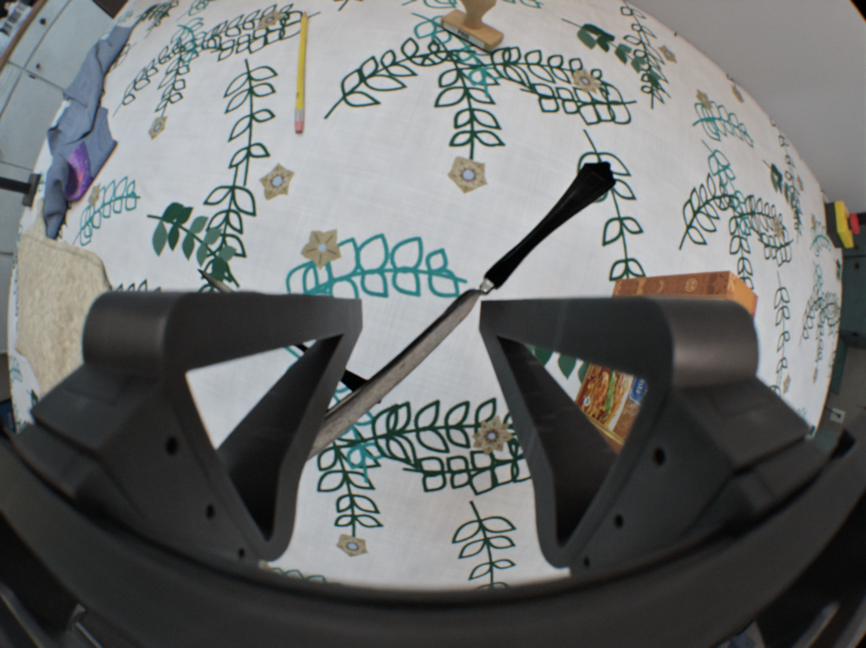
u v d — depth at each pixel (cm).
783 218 24.0
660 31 22.0
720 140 23.3
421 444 25.6
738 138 23.2
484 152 23.8
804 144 19.9
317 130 23.6
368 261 24.5
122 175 23.4
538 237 11.0
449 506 26.1
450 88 23.3
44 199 21.8
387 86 23.3
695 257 24.5
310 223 24.2
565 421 6.3
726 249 24.4
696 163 23.7
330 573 26.9
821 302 25.0
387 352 25.0
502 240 24.4
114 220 23.8
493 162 23.9
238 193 23.9
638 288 21.0
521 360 7.9
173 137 23.2
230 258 24.4
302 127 23.1
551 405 6.7
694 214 24.2
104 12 47.9
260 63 22.7
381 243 24.4
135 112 22.7
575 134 23.7
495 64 23.1
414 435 25.6
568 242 24.4
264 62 22.8
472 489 26.0
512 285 24.7
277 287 24.6
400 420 25.5
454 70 23.1
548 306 5.6
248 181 23.9
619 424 18.4
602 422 20.4
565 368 25.2
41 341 20.3
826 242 24.1
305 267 24.5
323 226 24.3
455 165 23.9
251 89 23.0
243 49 22.5
